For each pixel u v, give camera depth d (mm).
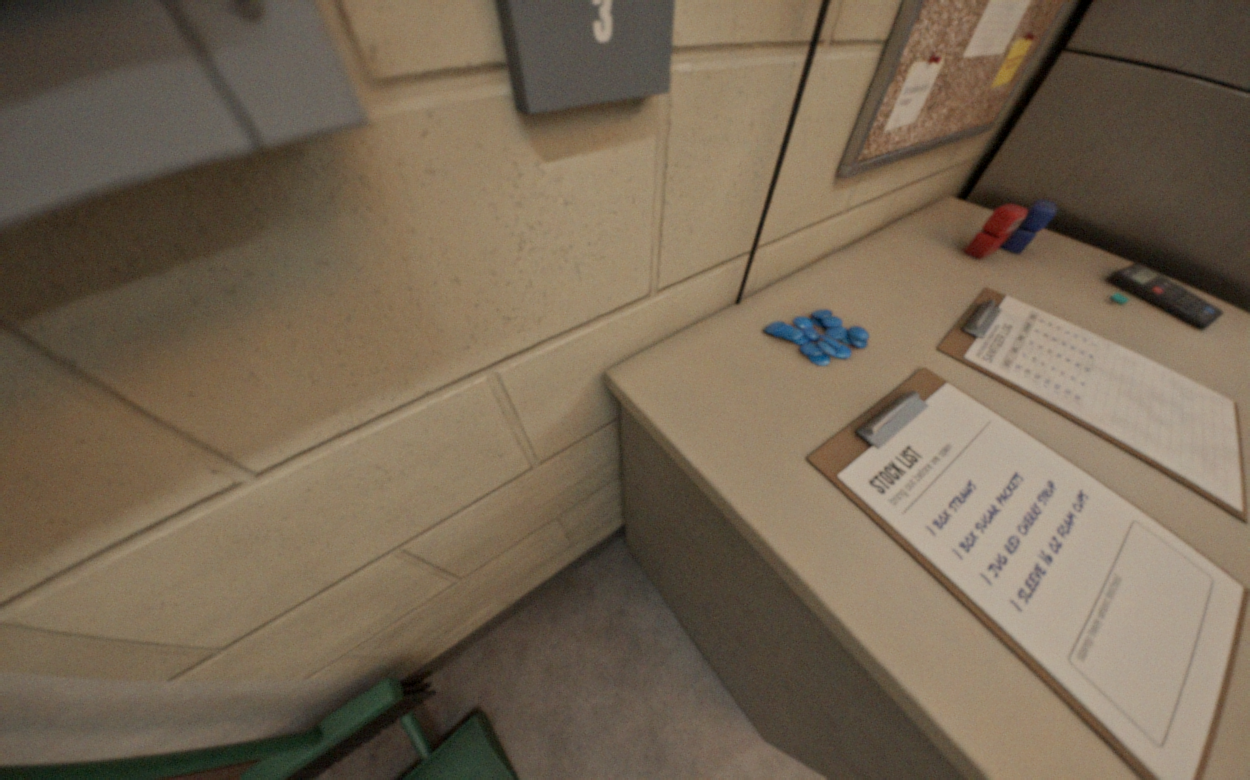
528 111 187
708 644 697
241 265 170
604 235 296
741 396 373
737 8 232
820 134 375
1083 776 176
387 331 239
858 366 400
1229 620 213
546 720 741
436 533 436
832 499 296
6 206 61
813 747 452
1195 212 517
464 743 712
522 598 819
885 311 468
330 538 331
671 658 812
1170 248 561
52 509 175
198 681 341
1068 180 636
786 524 283
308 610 380
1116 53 508
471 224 227
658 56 206
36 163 61
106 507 194
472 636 785
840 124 383
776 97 305
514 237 251
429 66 164
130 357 162
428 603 550
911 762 261
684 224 344
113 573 220
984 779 184
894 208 640
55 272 128
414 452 327
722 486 307
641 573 937
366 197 184
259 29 71
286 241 175
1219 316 447
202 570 265
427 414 307
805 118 345
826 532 278
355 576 393
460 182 207
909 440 327
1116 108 540
